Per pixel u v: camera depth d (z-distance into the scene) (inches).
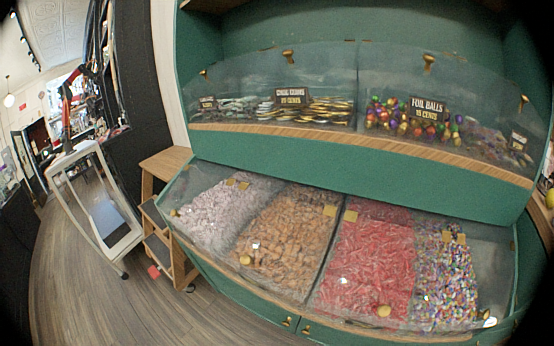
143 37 28.26
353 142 11.01
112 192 77.41
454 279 7.15
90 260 34.95
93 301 22.14
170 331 22.24
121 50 24.97
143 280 33.43
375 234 14.12
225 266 15.67
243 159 18.00
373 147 10.31
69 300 17.64
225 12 18.61
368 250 13.08
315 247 15.33
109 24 19.20
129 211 35.57
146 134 37.78
